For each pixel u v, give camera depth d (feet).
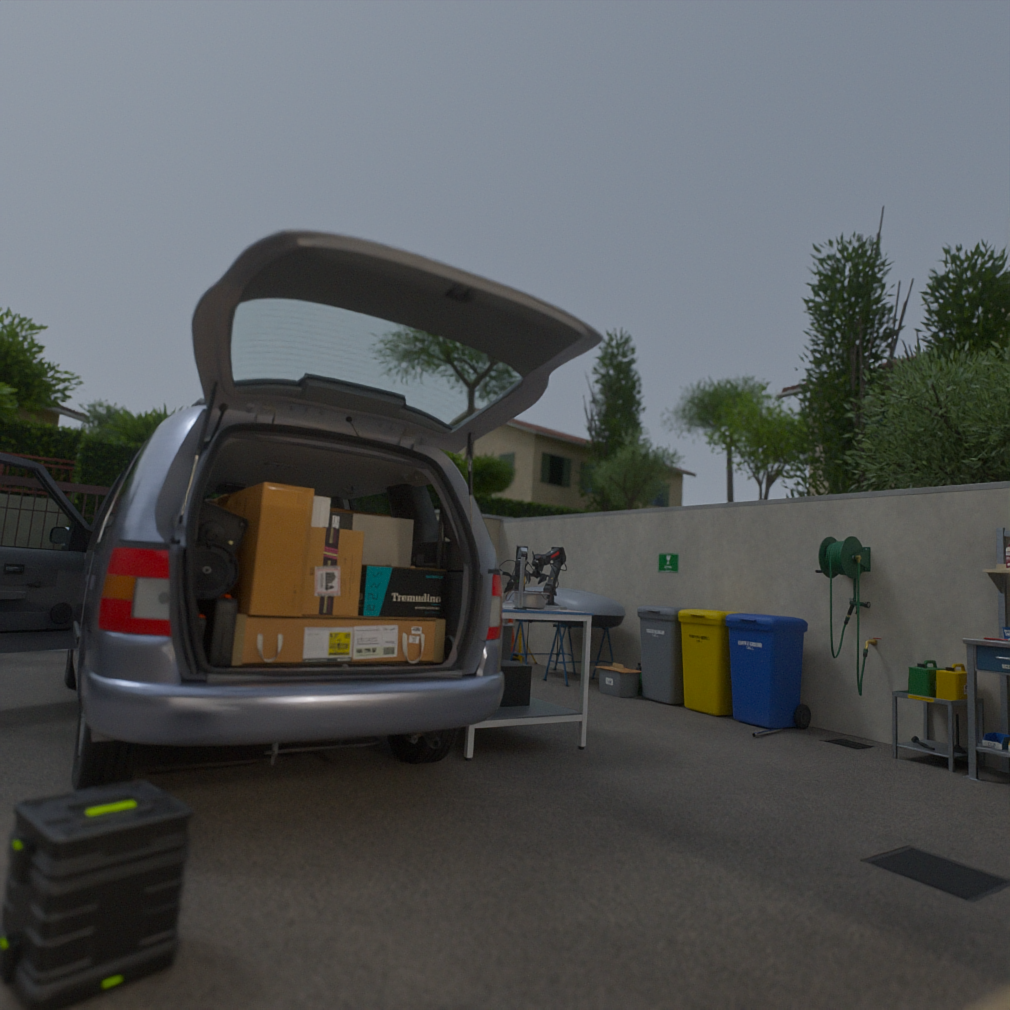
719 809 10.690
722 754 14.453
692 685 19.612
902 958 6.494
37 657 21.619
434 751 11.859
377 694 8.878
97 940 5.086
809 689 18.659
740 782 12.342
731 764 13.635
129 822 5.299
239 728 8.014
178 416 9.660
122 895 5.227
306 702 8.360
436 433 11.097
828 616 18.454
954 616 15.894
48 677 18.261
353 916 6.606
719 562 21.688
